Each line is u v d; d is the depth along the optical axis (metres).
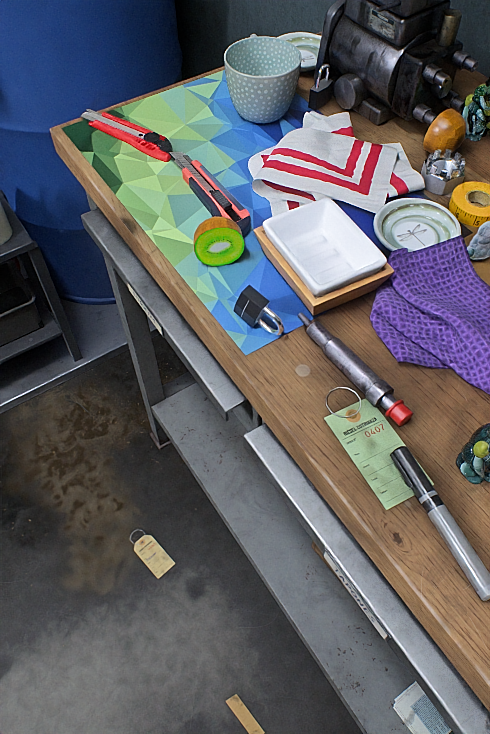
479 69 0.892
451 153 0.778
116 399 1.597
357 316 0.623
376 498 0.510
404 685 1.031
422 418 0.554
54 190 1.440
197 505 1.427
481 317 0.612
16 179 1.443
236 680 1.215
